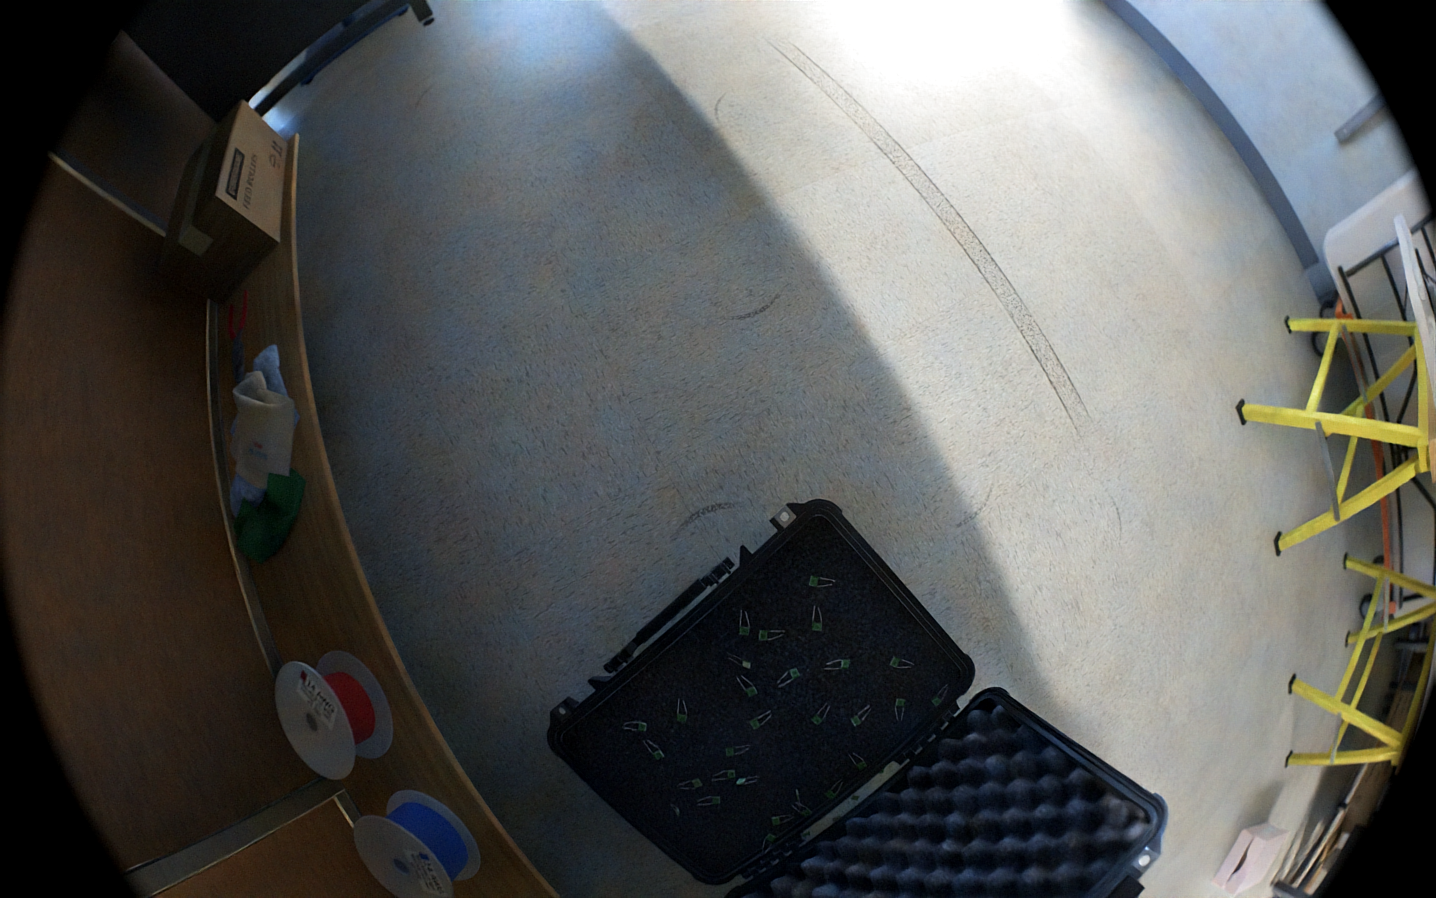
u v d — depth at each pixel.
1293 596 0.632
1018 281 0.740
